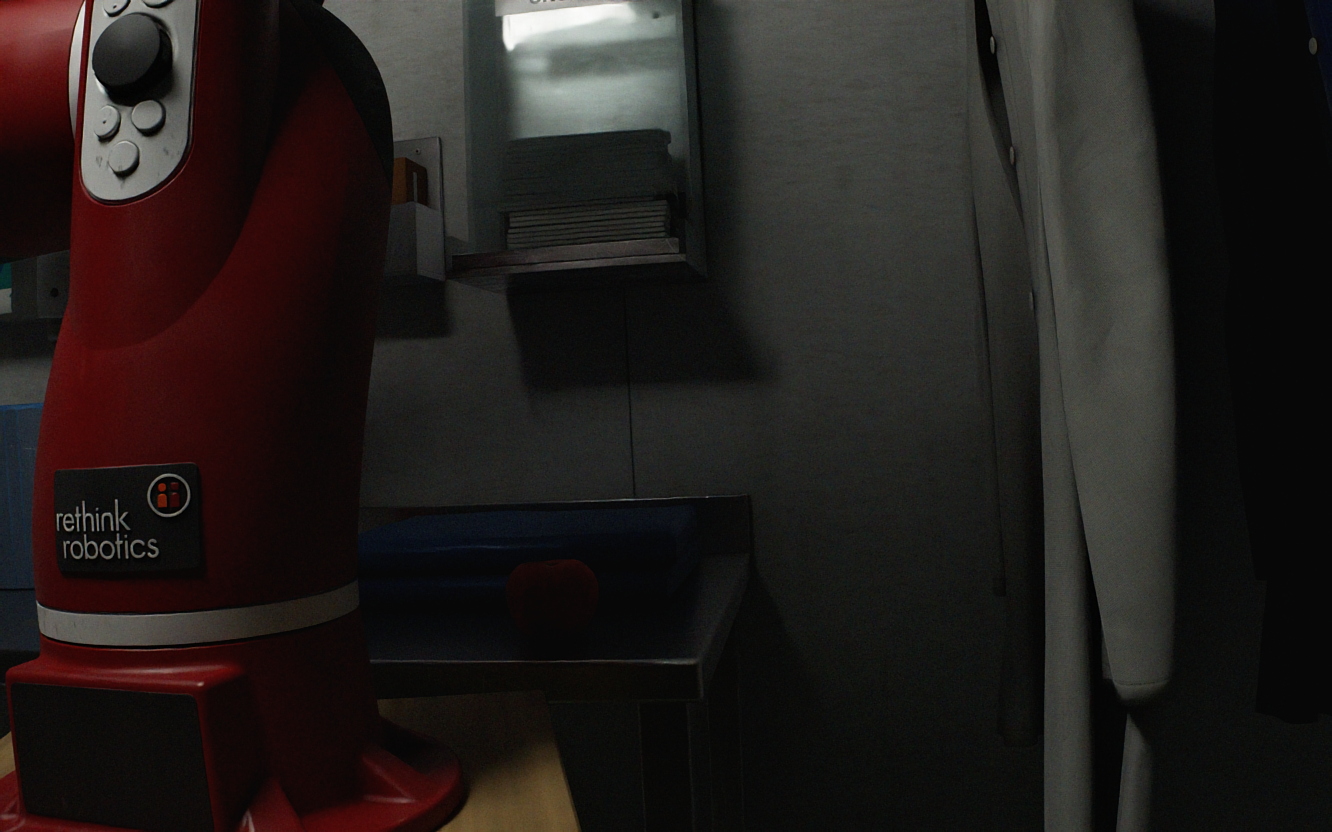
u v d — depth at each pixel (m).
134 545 0.389
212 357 0.405
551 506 1.244
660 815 0.766
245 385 0.410
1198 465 1.166
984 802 1.211
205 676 0.386
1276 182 0.980
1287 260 0.978
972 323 1.192
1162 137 1.155
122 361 0.396
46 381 1.340
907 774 1.221
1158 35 1.149
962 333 1.194
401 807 0.427
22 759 0.394
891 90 1.192
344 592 0.449
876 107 1.195
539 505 1.245
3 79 0.465
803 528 1.225
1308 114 0.920
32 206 0.492
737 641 1.179
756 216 1.217
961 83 1.182
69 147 0.473
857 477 1.215
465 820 0.440
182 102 0.406
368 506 1.287
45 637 0.413
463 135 1.255
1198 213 1.154
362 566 0.955
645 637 0.811
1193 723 1.176
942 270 1.194
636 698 0.742
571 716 1.267
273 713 0.408
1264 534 1.006
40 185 0.484
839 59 1.197
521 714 0.598
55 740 0.391
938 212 1.191
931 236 1.194
